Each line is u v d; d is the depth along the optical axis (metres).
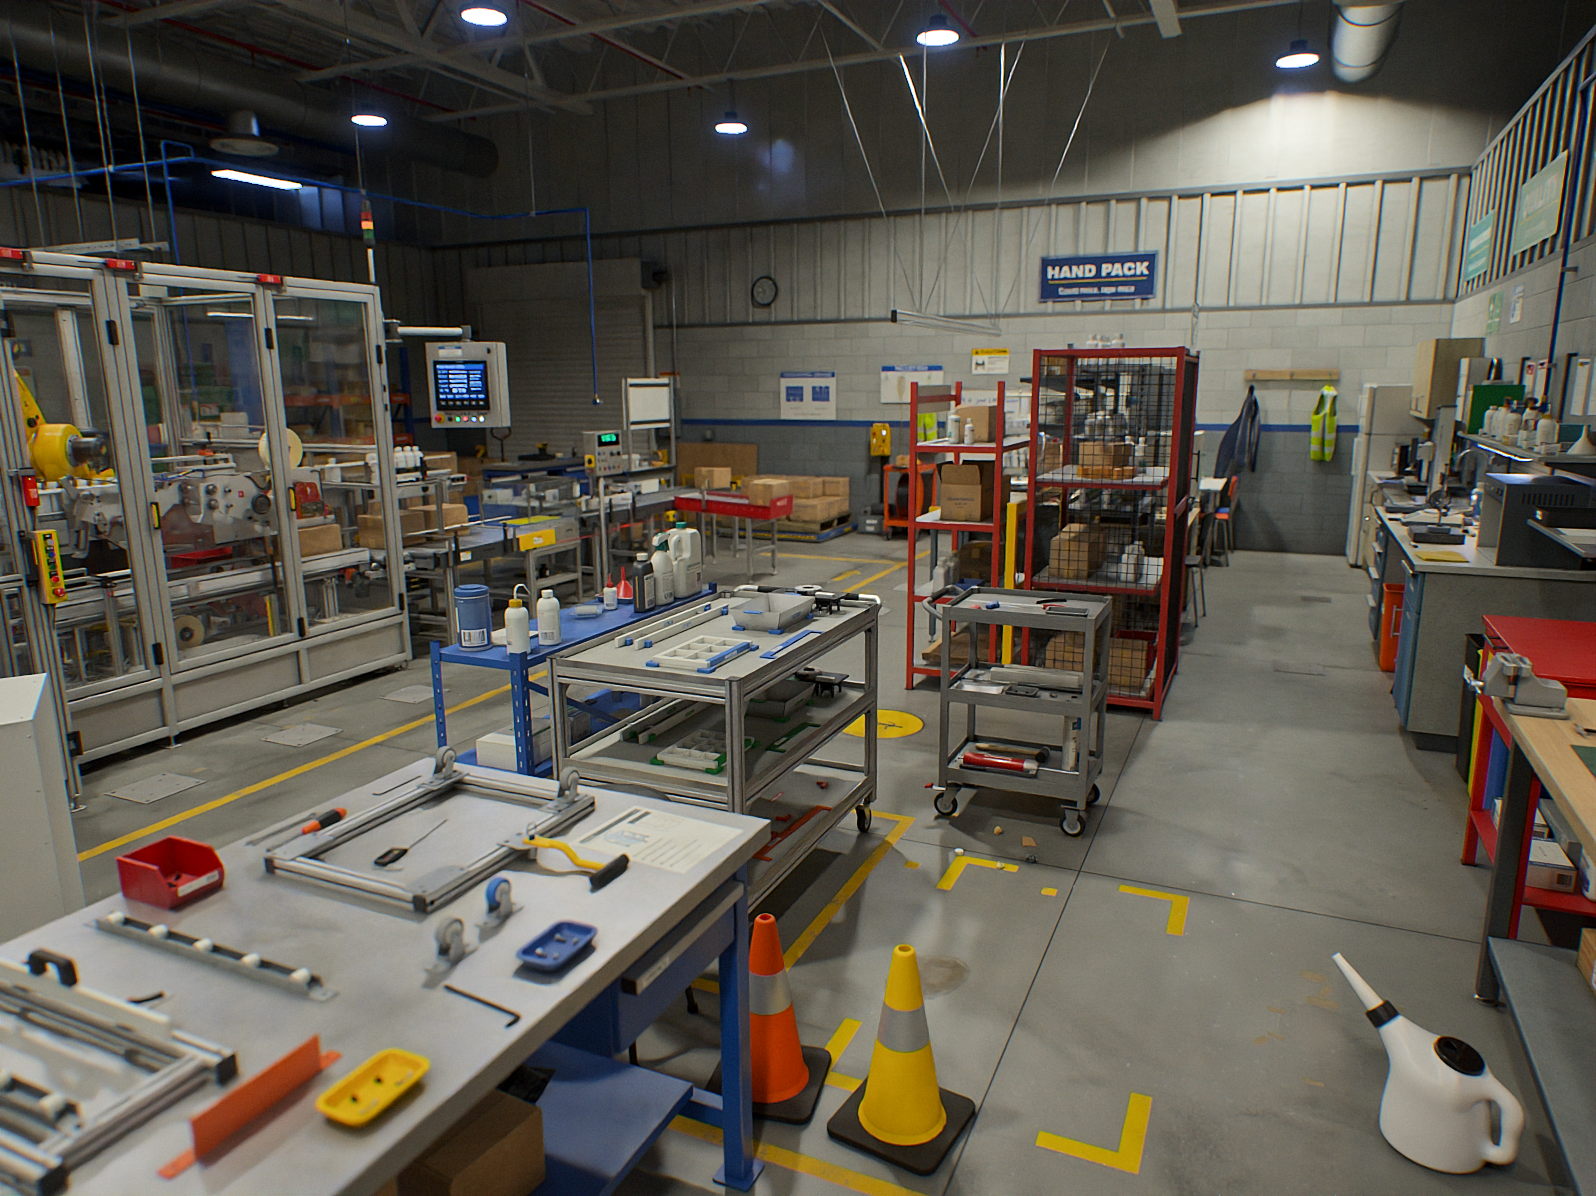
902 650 6.887
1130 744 5.083
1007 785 4.086
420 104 13.924
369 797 2.327
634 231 12.973
